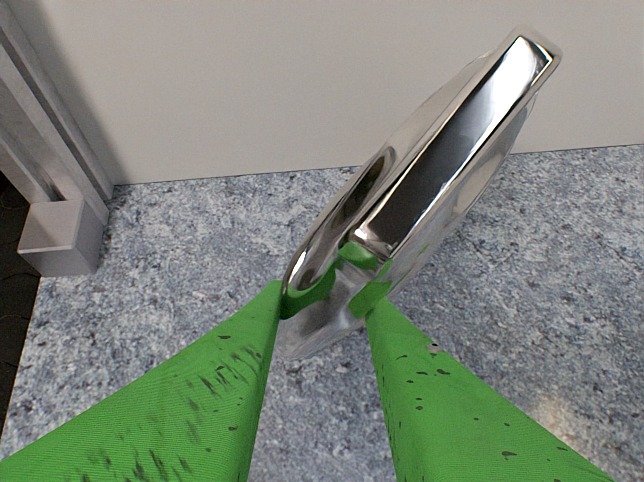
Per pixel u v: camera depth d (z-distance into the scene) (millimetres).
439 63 296
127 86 283
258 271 317
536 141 373
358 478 247
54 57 260
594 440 259
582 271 321
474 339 292
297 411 266
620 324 299
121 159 334
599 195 360
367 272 69
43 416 261
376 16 263
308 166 366
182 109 303
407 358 86
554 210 351
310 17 259
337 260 79
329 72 292
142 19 248
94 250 314
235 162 352
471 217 346
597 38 294
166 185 358
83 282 310
